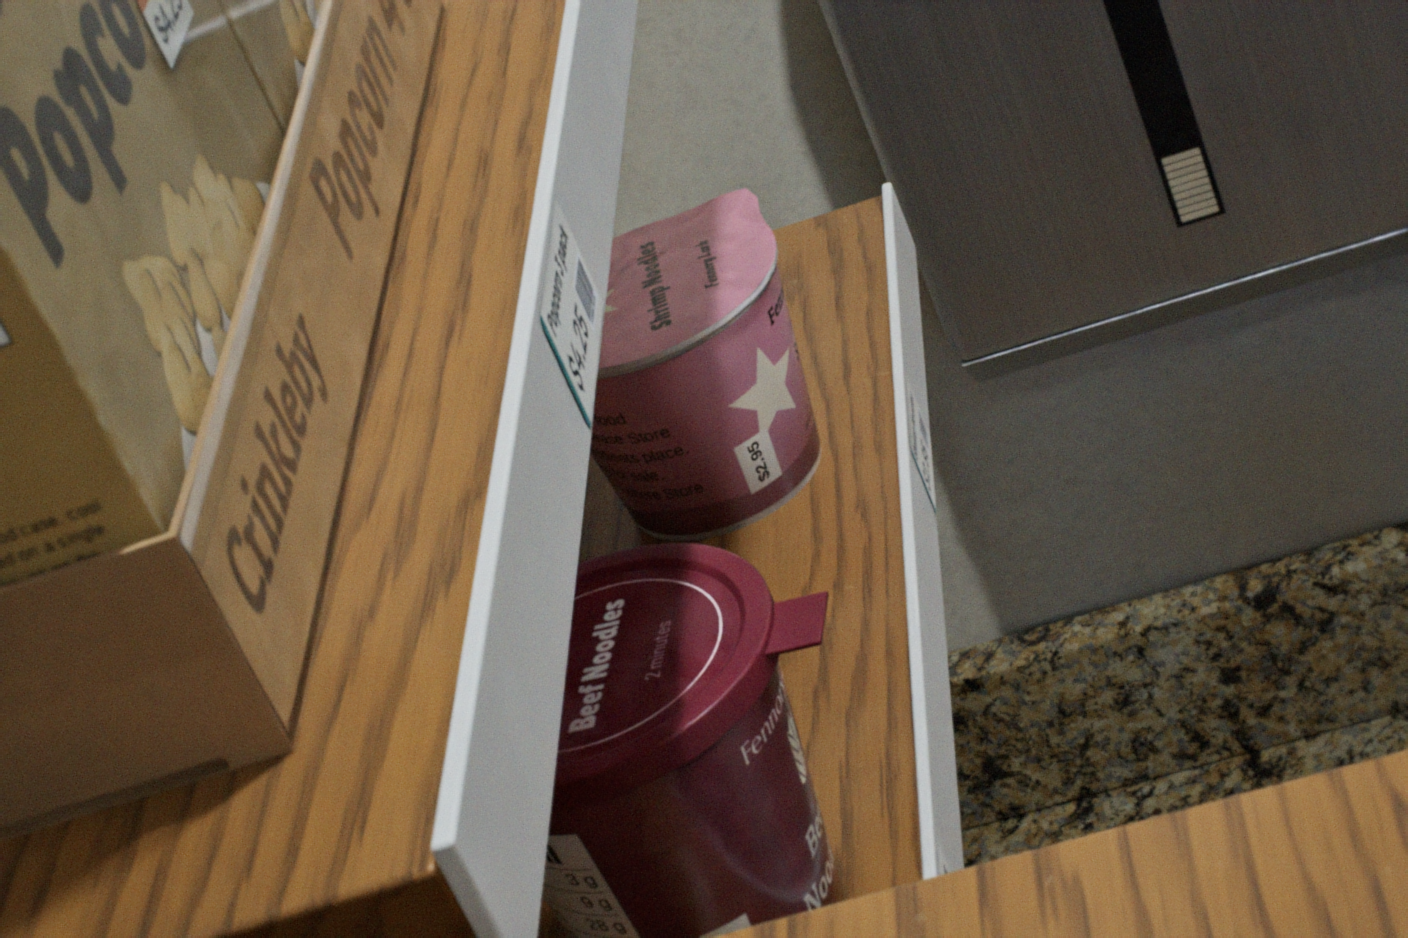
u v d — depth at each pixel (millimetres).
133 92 531
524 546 537
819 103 1516
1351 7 1380
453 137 691
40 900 487
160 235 521
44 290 465
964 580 1663
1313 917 369
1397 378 1592
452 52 736
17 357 464
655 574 818
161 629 485
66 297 473
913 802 874
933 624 967
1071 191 1430
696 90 1513
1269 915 372
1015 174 1426
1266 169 1423
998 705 1667
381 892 458
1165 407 1604
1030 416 1608
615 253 1055
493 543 522
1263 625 1636
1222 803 393
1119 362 1590
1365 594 1624
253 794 491
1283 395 1598
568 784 750
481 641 497
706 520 1029
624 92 743
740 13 1491
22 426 470
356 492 564
